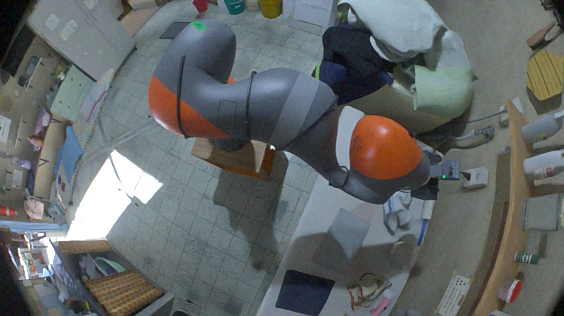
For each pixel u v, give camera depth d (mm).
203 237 1507
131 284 1067
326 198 785
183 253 1463
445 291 458
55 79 958
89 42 1104
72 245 812
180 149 1669
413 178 312
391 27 580
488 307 178
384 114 977
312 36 1988
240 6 1951
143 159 1636
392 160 278
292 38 1973
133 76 1862
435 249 652
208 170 1635
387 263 724
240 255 1487
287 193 1612
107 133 1688
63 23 565
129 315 825
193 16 2089
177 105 248
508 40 362
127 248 1423
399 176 288
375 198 322
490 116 499
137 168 1614
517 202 235
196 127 269
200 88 254
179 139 1689
